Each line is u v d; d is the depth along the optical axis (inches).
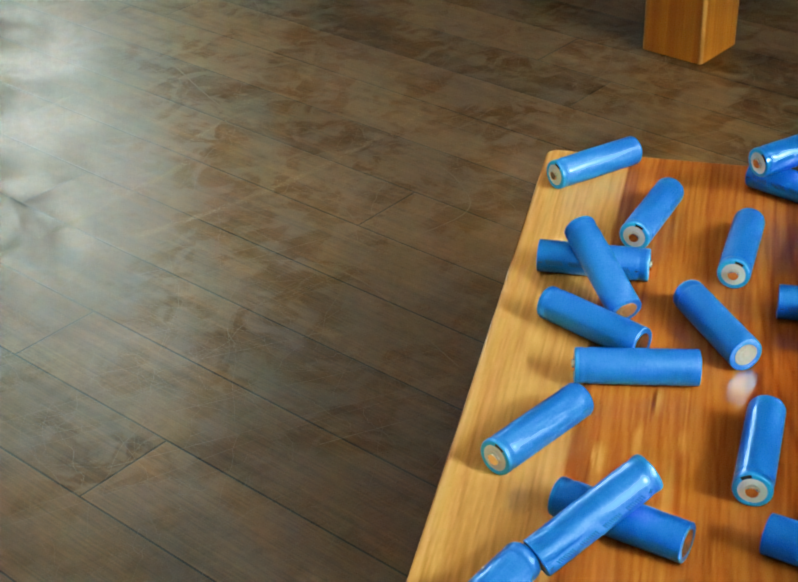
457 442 21.61
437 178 39.33
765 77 44.38
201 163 40.41
